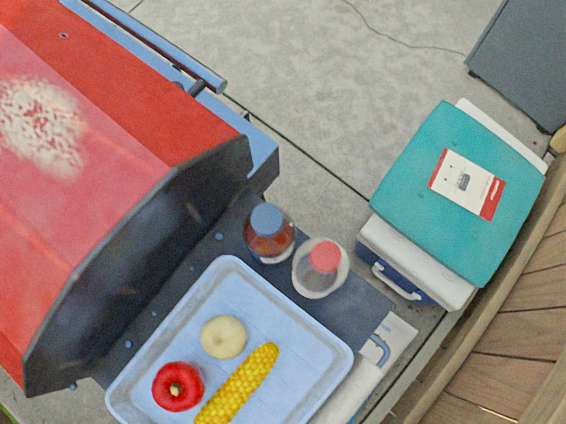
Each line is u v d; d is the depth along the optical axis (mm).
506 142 1278
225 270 722
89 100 504
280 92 1741
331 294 729
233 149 579
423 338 1534
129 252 508
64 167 471
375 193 1240
